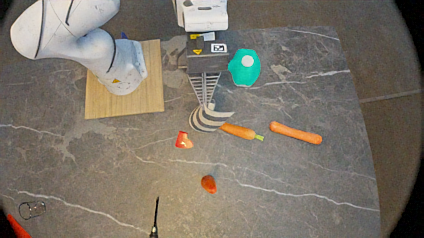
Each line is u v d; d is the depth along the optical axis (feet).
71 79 2.348
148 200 2.010
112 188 2.040
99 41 1.553
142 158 2.112
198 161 2.097
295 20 5.702
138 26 5.715
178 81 2.316
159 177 2.064
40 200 2.005
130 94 2.257
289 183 2.028
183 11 0.951
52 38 1.163
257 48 2.405
